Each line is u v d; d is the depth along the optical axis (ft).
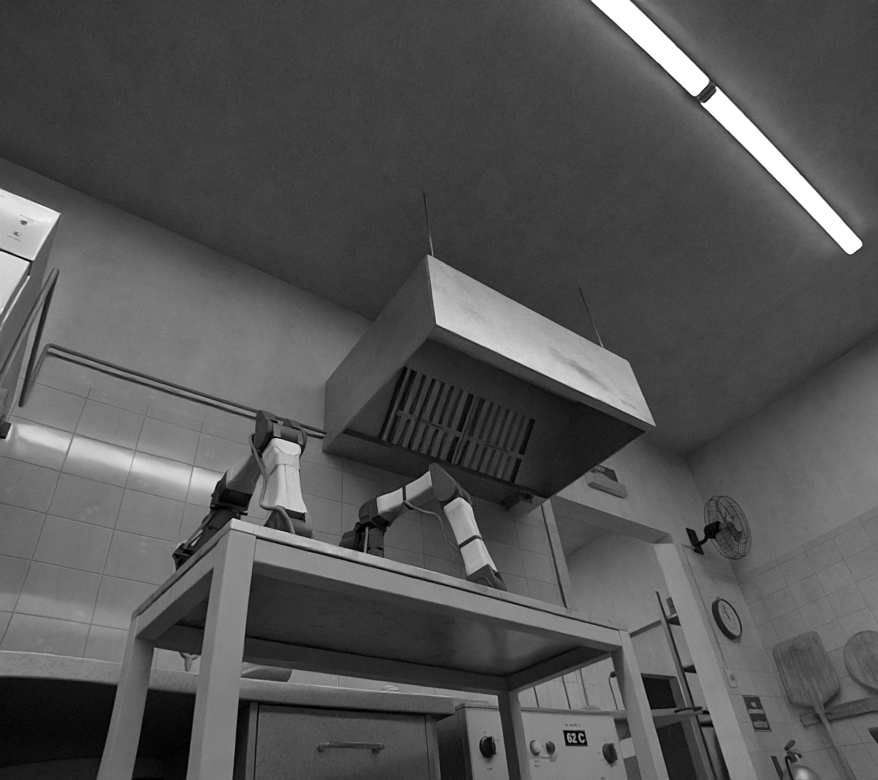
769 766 10.117
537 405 9.670
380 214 9.137
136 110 7.561
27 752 4.170
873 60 8.042
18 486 5.615
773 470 13.496
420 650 3.885
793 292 11.343
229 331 8.504
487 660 4.203
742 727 10.308
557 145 8.594
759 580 12.933
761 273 10.890
